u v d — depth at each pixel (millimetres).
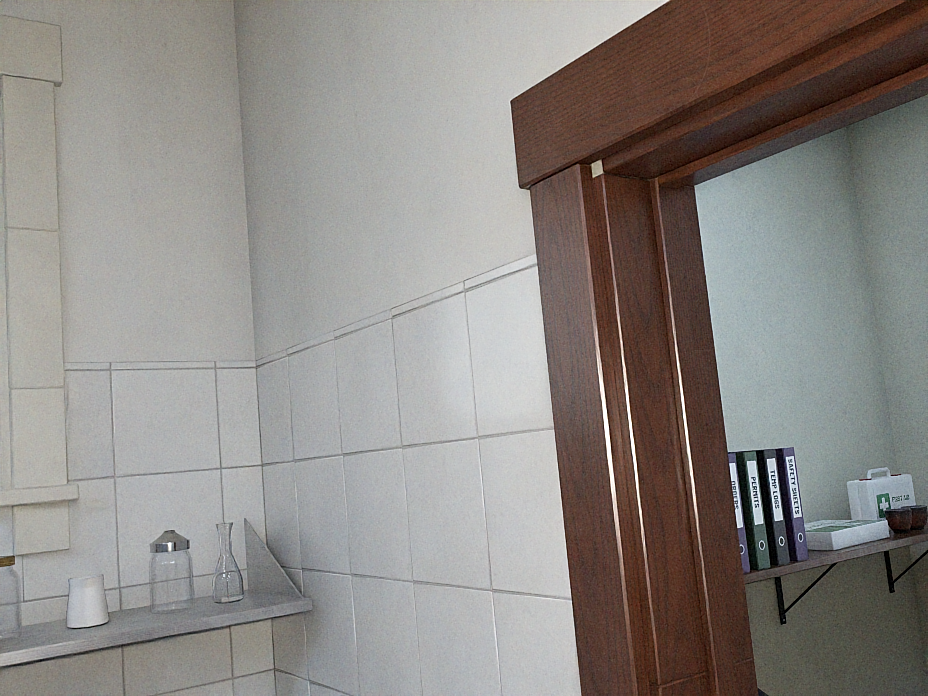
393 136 1391
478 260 1206
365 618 1472
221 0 1943
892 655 2963
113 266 1726
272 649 1788
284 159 1735
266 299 1811
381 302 1424
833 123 878
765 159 2987
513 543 1145
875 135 3213
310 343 1641
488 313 1188
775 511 2287
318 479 1616
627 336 989
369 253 1456
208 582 1737
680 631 966
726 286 2769
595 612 985
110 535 1649
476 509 1212
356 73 1490
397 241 1382
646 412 987
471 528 1222
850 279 3165
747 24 812
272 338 1787
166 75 1846
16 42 1661
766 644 2621
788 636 2682
